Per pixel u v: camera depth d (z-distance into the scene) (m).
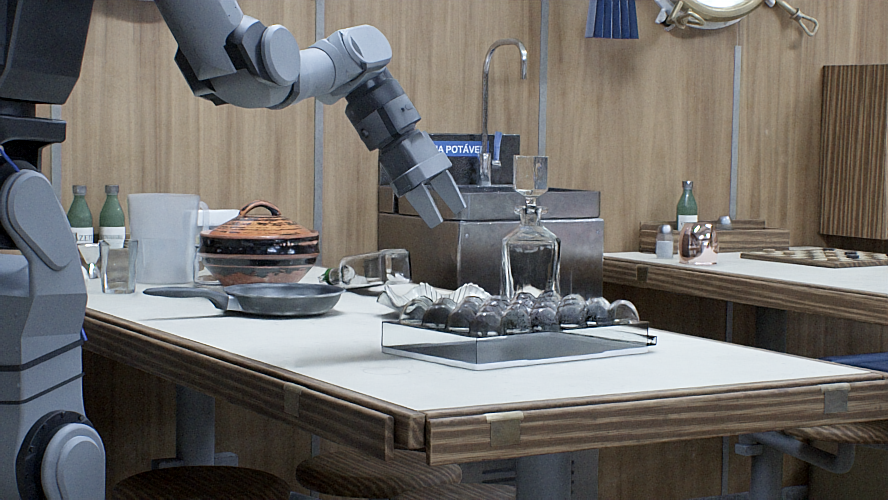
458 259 3.650
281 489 2.952
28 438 2.208
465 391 2.113
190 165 3.708
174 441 3.739
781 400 2.210
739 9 4.370
